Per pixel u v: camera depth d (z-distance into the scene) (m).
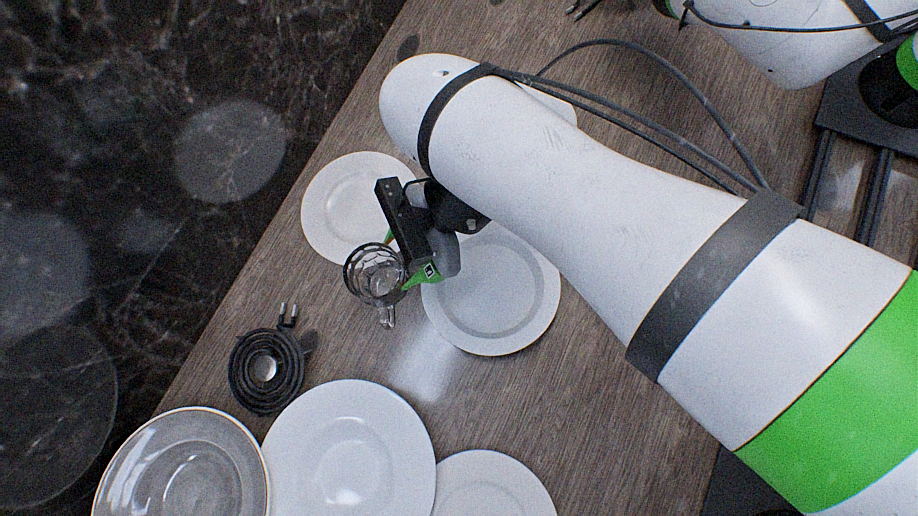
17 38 0.384
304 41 0.716
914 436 0.158
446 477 0.659
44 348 0.519
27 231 0.452
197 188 0.634
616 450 0.668
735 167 0.788
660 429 0.672
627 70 0.865
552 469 0.667
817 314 0.181
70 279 0.514
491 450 0.681
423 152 0.356
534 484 0.647
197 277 0.706
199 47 0.548
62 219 0.479
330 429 0.682
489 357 0.723
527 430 0.686
